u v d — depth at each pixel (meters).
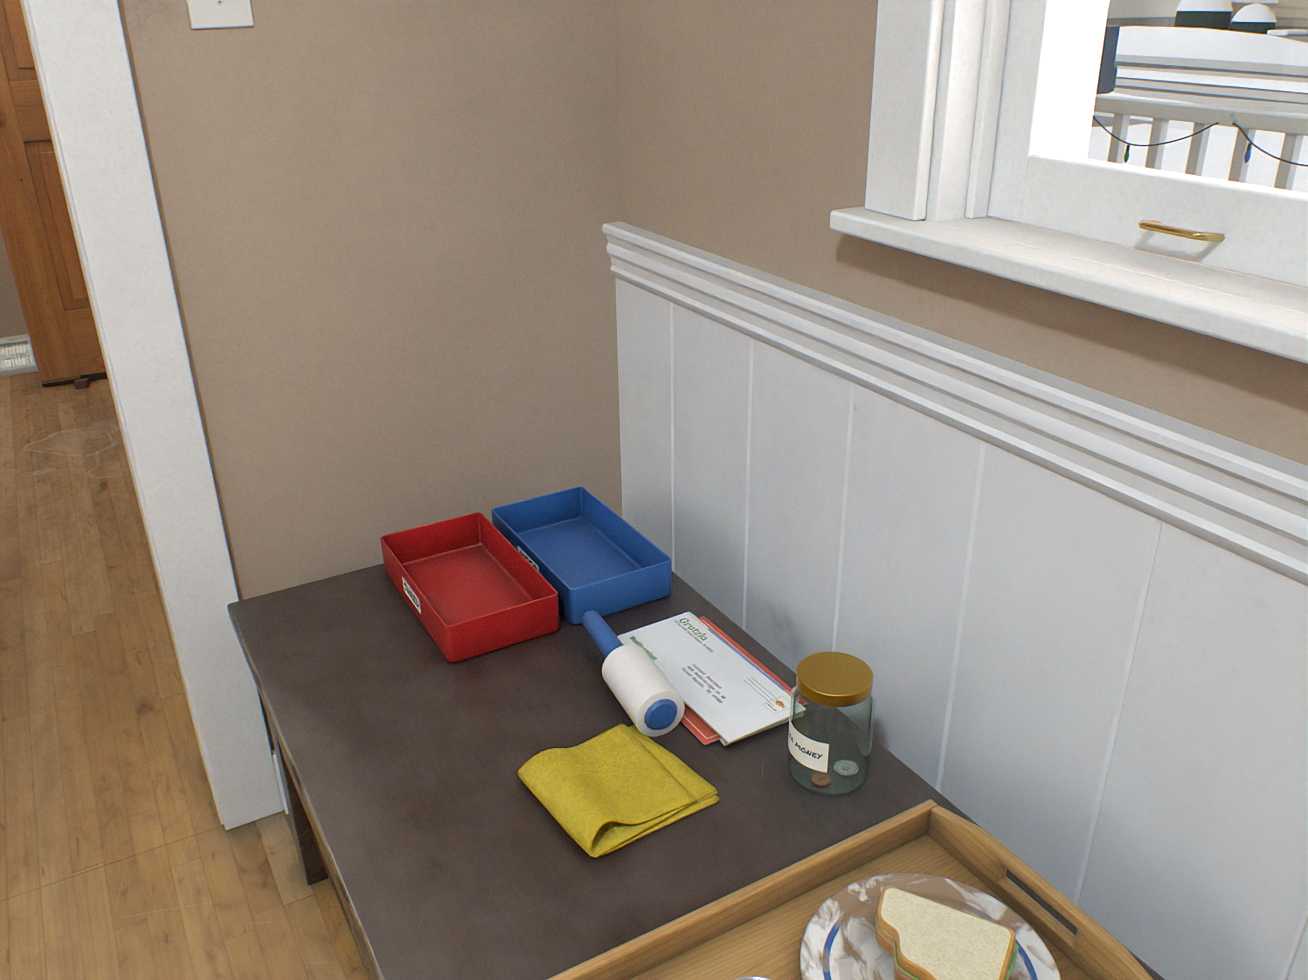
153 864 1.600
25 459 3.023
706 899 0.946
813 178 1.214
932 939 0.838
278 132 1.349
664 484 1.686
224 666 1.561
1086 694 1.013
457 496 1.674
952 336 1.079
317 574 1.602
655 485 1.714
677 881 0.966
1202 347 0.840
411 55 1.396
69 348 3.564
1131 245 0.947
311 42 1.329
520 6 1.443
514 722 1.180
